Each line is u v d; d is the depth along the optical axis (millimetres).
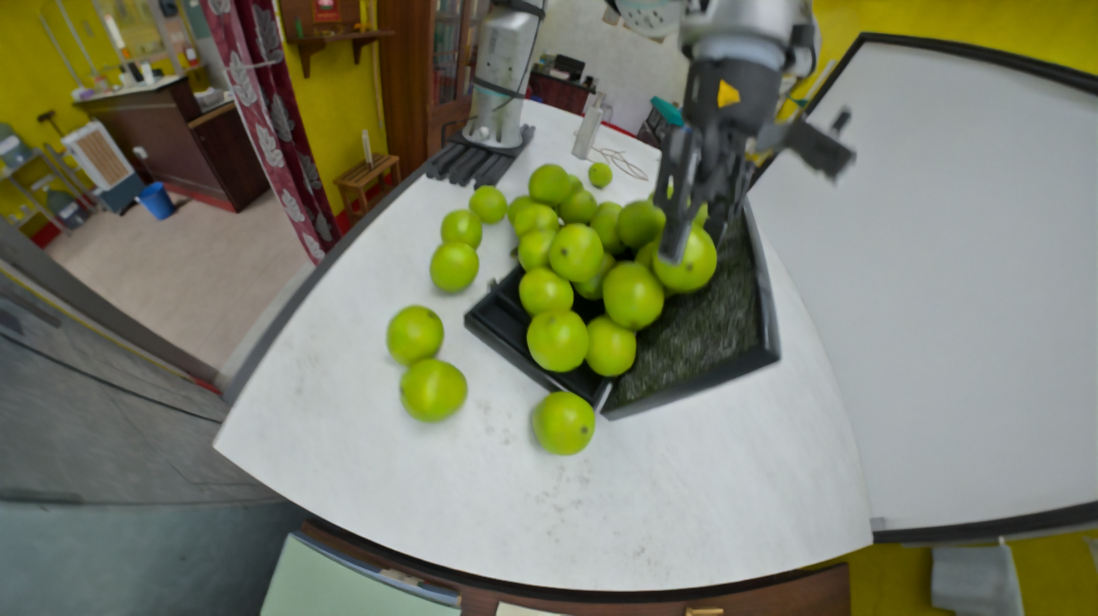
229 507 191
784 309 607
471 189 508
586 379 329
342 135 1067
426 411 215
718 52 114
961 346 205
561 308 295
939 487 177
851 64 452
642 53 2864
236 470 289
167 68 1020
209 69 1425
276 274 1182
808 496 297
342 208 1314
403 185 475
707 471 296
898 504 244
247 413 201
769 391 409
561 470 265
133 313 729
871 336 432
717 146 147
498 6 341
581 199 397
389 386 270
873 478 322
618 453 289
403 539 191
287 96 568
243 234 1250
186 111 688
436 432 257
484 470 248
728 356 146
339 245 358
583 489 258
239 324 972
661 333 267
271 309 1073
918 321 311
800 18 72
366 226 393
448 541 201
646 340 305
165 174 1073
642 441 304
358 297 317
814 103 643
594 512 246
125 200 925
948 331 237
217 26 276
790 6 69
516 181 565
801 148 104
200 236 1135
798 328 578
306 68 661
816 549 241
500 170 512
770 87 108
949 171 221
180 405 343
